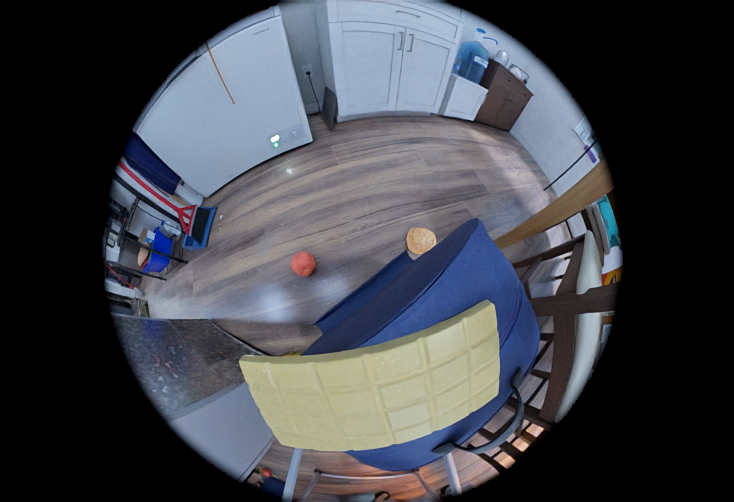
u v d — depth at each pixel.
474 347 0.055
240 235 0.562
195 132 0.253
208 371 0.163
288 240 0.550
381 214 0.577
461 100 0.656
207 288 0.485
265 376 0.051
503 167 0.721
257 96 0.315
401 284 0.123
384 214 0.577
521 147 0.937
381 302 0.122
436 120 0.852
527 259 0.380
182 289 0.472
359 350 0.061
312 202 0.598
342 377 0.053
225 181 0.629
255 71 0.195
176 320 0.237
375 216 0.574
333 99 0.601
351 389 0.052
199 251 0.543
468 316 0.060
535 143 0.740
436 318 0.067
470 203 0.600
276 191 0.625
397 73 0.452
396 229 0.558
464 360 0.053
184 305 0.444
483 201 0.608
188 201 0.520
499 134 0.936
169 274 0.494
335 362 0.055
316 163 0.670
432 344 0.057
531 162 0.848
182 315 0.423
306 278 0.508
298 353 0.415
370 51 0.304
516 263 0.446
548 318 0.394
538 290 0.457
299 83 0.586
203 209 0.549
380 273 0.281
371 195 0.603
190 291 0.473
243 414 0.151
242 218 0.588
